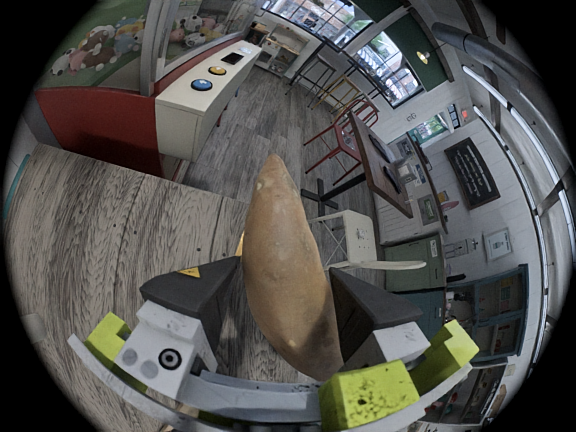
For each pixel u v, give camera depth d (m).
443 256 1.262
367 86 2.194
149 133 0.285
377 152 0.919
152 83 0.173
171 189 0.239
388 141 3.401
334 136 2.243
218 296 0.057
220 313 0.059
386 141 3.417
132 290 0.154
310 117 2.054
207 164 1.049
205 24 0.261
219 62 0.334
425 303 1.255
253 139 1.353
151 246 0.195
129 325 0.128
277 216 0.083
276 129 1.565
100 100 0.131
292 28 1.342
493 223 0.918
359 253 0.951
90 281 0.106
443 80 1.390
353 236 0.963
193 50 0.212
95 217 0.138
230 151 1.186
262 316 0.081
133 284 0.158
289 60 1.910
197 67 0.282
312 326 0.079
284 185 0.090
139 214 0.195
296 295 0.077
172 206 0.234
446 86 1.483
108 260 0.141
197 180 0.978
